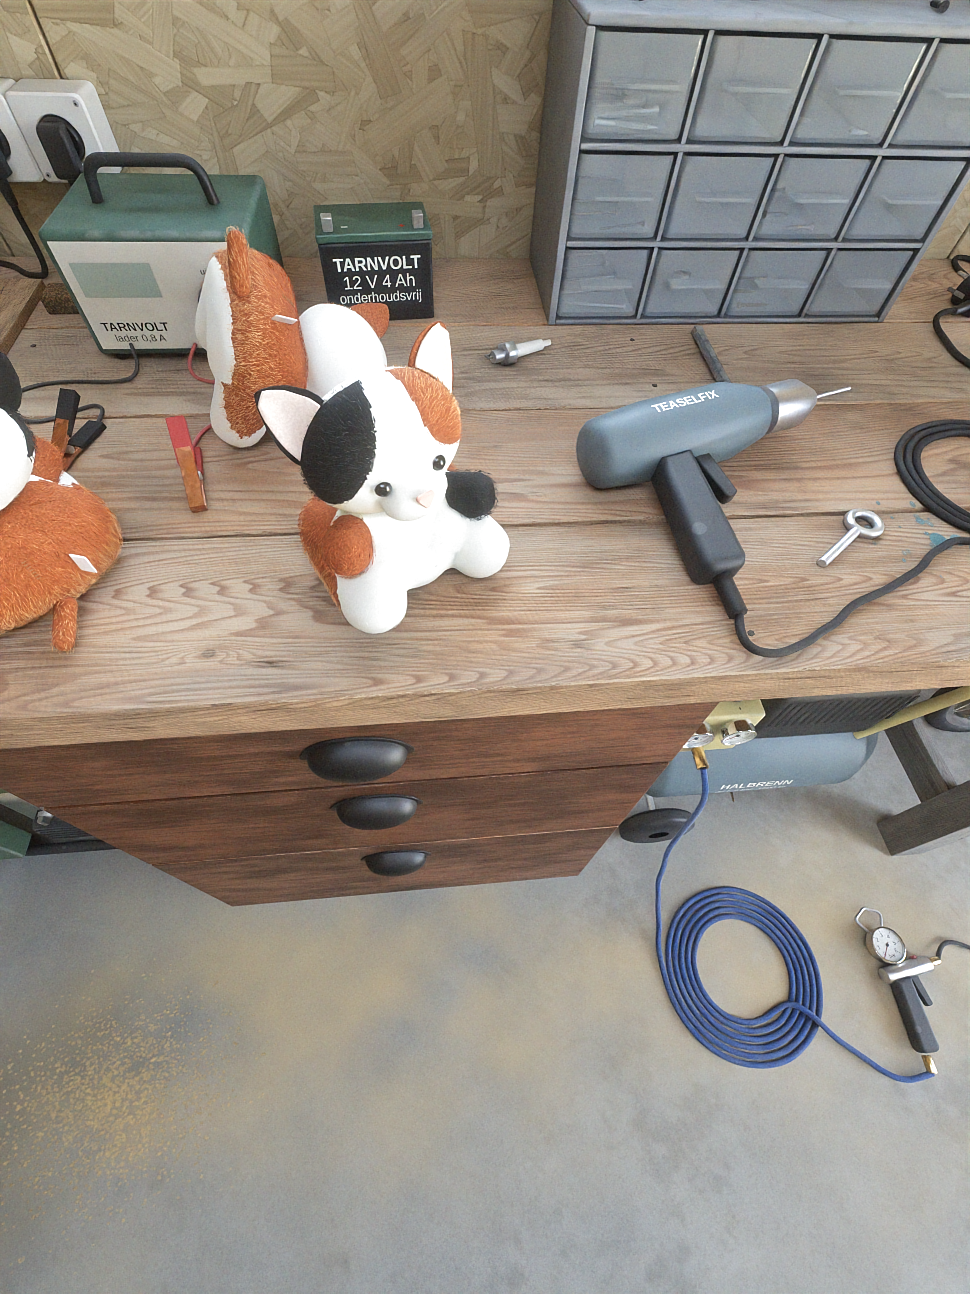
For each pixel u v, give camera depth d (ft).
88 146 1.888
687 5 1.540
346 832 2.416
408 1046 3.327
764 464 1.734
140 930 3.595
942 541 1.581
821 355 2.081
